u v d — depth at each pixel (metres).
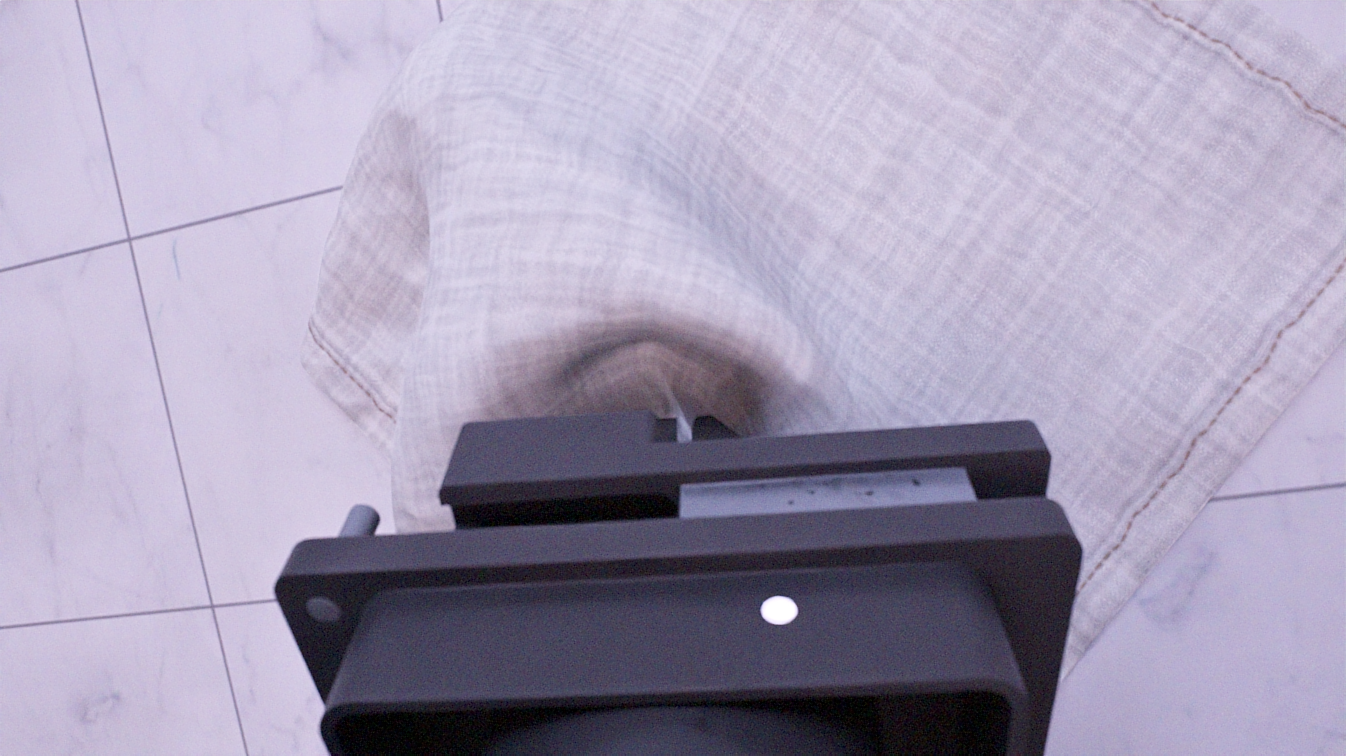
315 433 0.259
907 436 0.133
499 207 0.178
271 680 0.274
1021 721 0.105
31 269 0.275
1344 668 0.204
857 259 0.216
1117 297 0.204
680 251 0.169
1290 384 0.198
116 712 0.290
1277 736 0.209
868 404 0.214
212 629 0.277
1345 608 0.202
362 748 0.119
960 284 0.212
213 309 0.262
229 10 0.248
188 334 0.265
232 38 0.249
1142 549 0.210
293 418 0.260
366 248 0.237
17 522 0.290
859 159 0.213
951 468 0.130
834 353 0.213
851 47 0.210
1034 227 0.206
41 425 0.282
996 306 0.210
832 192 0.216
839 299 0.217
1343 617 0.203
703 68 0.213
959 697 0.130
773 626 0.111
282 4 0.244
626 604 0.117
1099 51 0.198
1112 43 0.198
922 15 0.206
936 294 0.213
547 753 0.106
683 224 0.175
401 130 0.213
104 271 0.269
